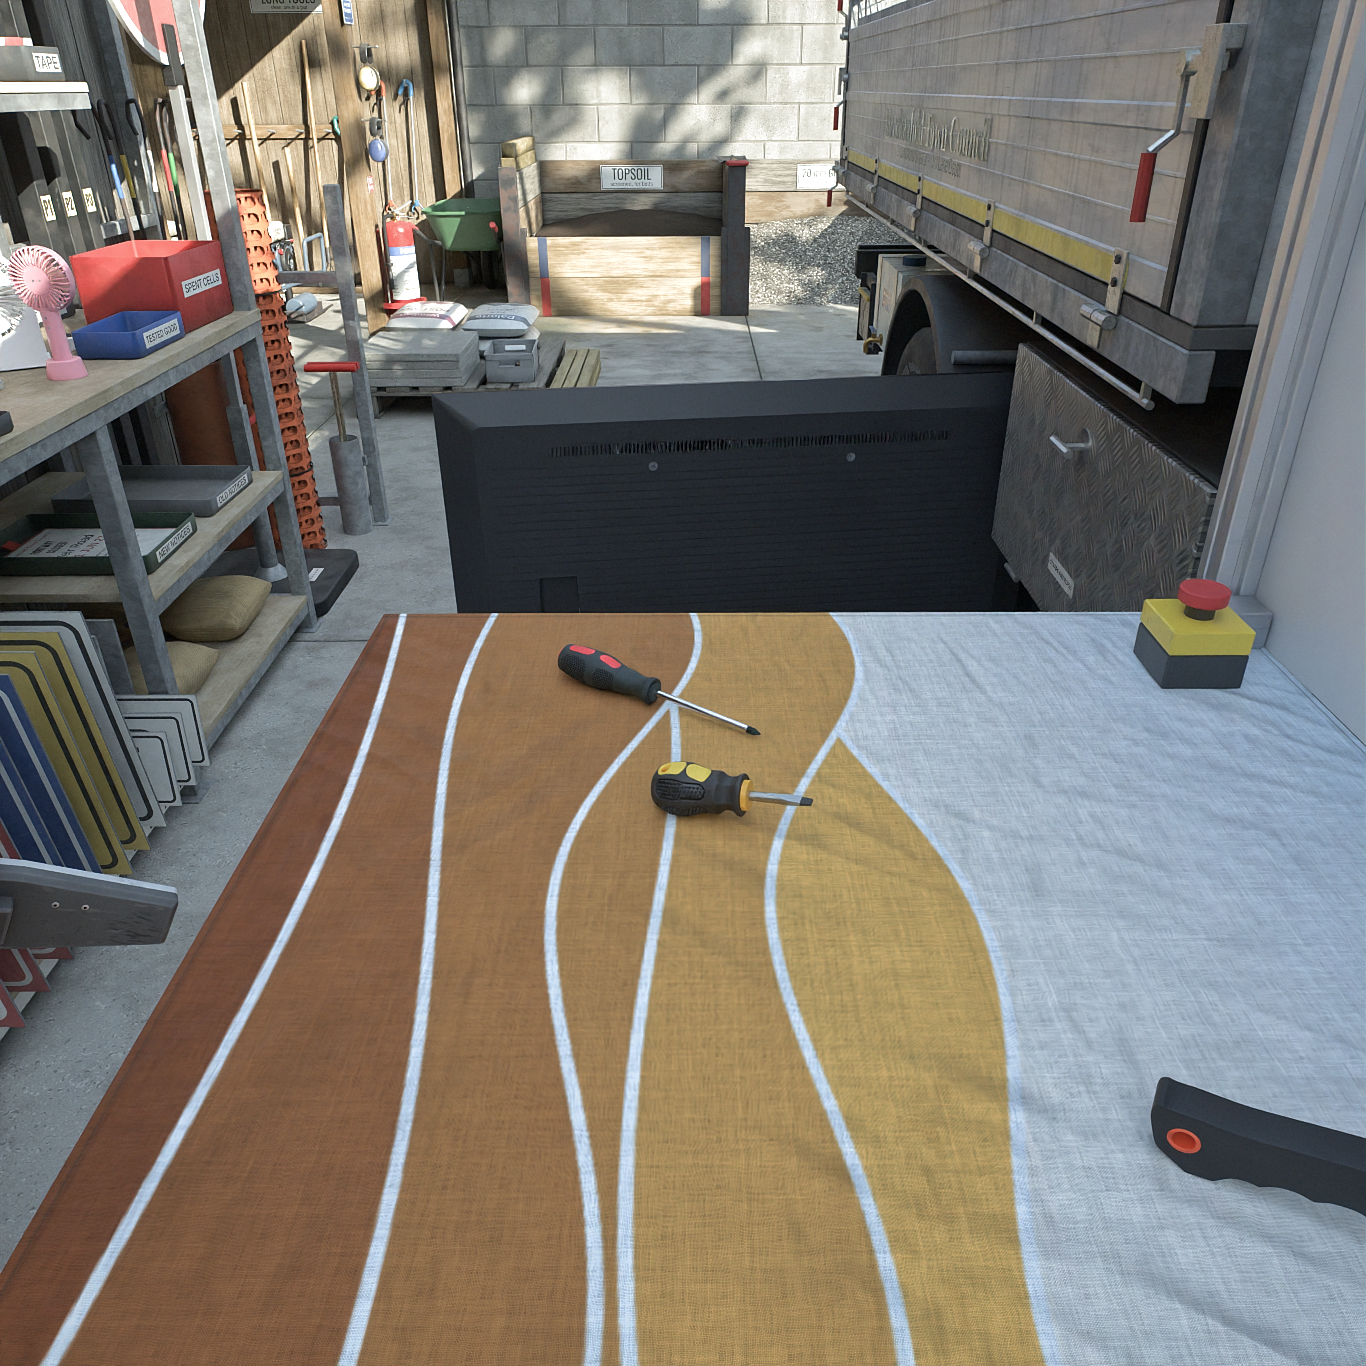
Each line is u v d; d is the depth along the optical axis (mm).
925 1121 533
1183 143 1215
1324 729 853
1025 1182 503
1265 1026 585
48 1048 1587
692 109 7179
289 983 617
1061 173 1614
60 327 1827
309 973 624
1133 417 1536
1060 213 1621
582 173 7261
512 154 6233
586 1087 552
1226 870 701
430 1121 534
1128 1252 473
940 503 2230
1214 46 1090
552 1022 590
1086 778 795
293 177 7217
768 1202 495
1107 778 794
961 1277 463
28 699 1561
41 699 1561
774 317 6535
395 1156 517
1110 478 1561
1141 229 1331
